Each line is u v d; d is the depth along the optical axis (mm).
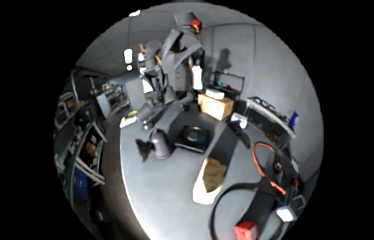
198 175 225
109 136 1483
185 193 187
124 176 202
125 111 2572
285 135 831
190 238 87
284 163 192
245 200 148
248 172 214
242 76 1200
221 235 83
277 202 80
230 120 442
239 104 1718
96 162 731
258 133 363
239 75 1246
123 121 428
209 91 422
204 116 462
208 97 414
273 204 91
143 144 189
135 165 239
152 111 337
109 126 1857
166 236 87
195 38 82
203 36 949
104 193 536
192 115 469
